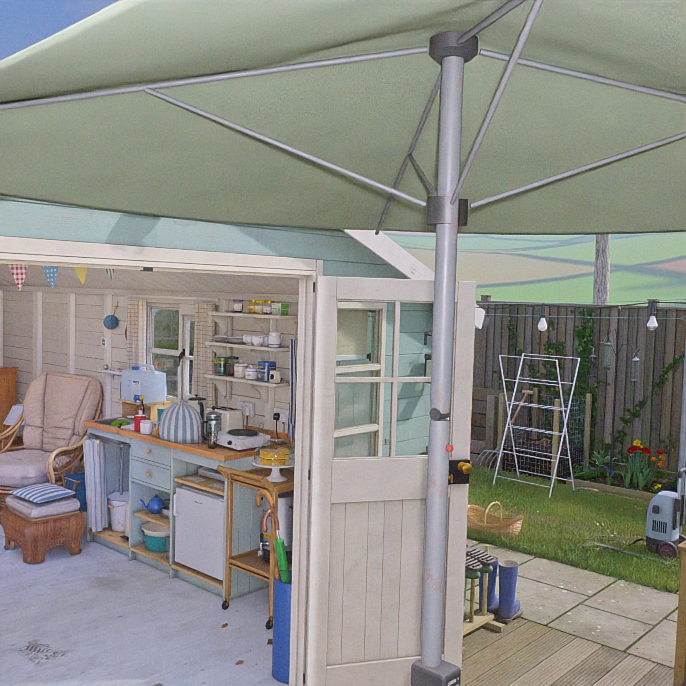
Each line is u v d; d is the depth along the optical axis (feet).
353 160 6.160
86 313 21.730
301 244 10.860
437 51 4.375
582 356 27.341
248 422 17.317
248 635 13.671
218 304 17.654
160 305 19.250
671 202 6.044
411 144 5.972
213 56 3.021
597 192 6.164
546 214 6.858
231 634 13.691
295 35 2.881
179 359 18.625
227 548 14.683
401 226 8.281
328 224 7.892
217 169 5.819
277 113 5.037
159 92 4.363
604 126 5.099
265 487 13.941
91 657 12.693
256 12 2.159
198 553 15.619
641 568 17.362
